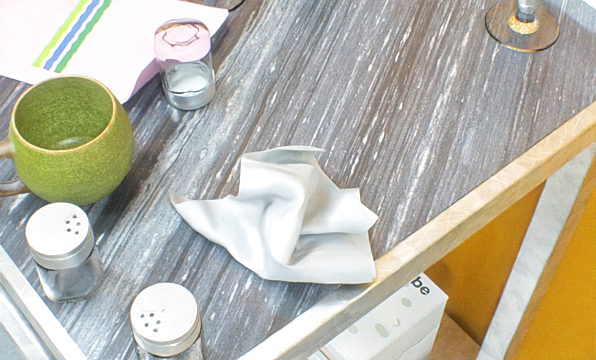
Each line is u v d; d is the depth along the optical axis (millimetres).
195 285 701
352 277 685
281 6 885
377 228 735
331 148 783
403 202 751
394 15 881
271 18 875
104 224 733
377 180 764
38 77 822
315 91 821
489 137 793
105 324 680
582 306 1228
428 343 1386
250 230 716
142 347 612
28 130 742
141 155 775
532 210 1208
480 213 758
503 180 768
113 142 693
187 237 727
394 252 724
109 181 708
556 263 1146
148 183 757
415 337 1319
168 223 734
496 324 1281
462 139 791
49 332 677
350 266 683
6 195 724
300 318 688
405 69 839
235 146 782
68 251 635
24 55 840
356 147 784
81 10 876
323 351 1296
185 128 793
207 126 795
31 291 697
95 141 680
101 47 847
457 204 753
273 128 795
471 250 1379
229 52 848
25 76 823
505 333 1274
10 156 692
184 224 734
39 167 682
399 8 887
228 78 828
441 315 1333
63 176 684
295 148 708
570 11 890
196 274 707
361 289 704
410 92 822
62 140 767
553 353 1344
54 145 764
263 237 703
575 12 889
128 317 684
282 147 705
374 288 707
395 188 759
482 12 886
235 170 767
